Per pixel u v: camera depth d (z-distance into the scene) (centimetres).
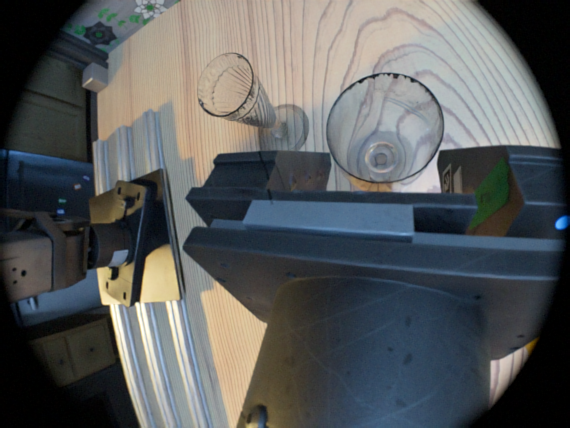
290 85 30.8
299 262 5.5
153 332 37.4
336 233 5.6
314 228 5.7
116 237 33.0
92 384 127.7
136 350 40.2
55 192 123.5
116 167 42.9
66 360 121.1
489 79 22.6
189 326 35.5
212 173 8.9
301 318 5.4
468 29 23.2
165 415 35.6
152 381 39.0
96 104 46.8
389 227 5.2
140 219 35.0
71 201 131.3
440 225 5.6
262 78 32.3
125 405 141.9
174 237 36.9
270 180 7.9
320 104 29.4
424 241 5.3
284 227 6.0
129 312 41.0
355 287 5.2
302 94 30.2
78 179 137.5
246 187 7.3
